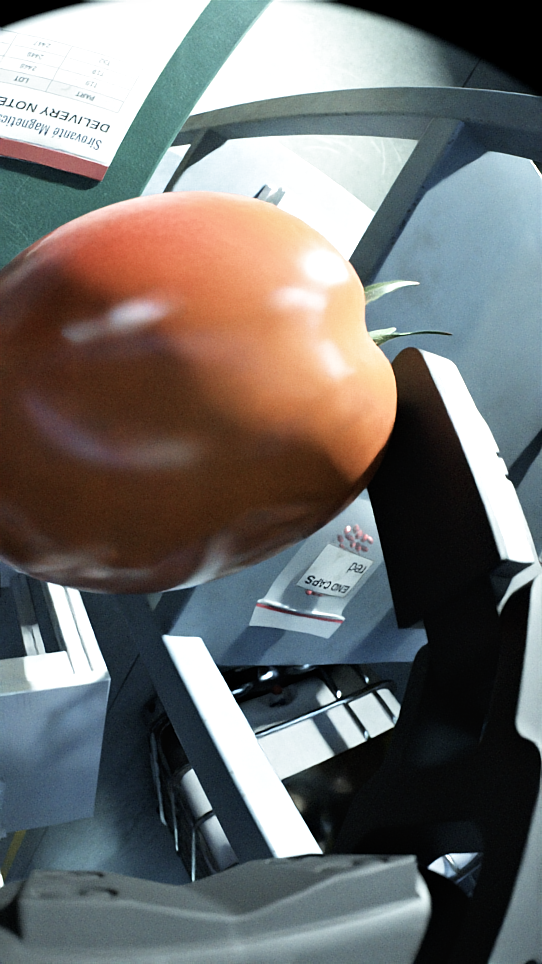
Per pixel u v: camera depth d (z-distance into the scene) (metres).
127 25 0.174
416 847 0.056
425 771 0.053
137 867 3.467
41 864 2.798
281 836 0.279
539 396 0.384
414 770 0.056
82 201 0.263
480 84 0.796
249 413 0.051
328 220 0.518
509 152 0.192
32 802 0.727
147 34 0.184
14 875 2.790
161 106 0.230
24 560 0.063
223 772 0.311
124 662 1.812
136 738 2.183
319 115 0.289
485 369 0.335
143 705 2.035
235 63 0.682
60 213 0.263
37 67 0.180
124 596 0.435
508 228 0.253
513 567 0.055
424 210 0.229
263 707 2.010
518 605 0.052
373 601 0.474
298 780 1.740
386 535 0.076
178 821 2.145
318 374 0.053
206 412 0.050
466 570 0.059
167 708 0.367
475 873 3.487
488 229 0.250
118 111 0.223
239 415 0.051
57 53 0.177
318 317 0.052
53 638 1.594
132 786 2.484
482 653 0.057
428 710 0.064
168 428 0.050
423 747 0.061
